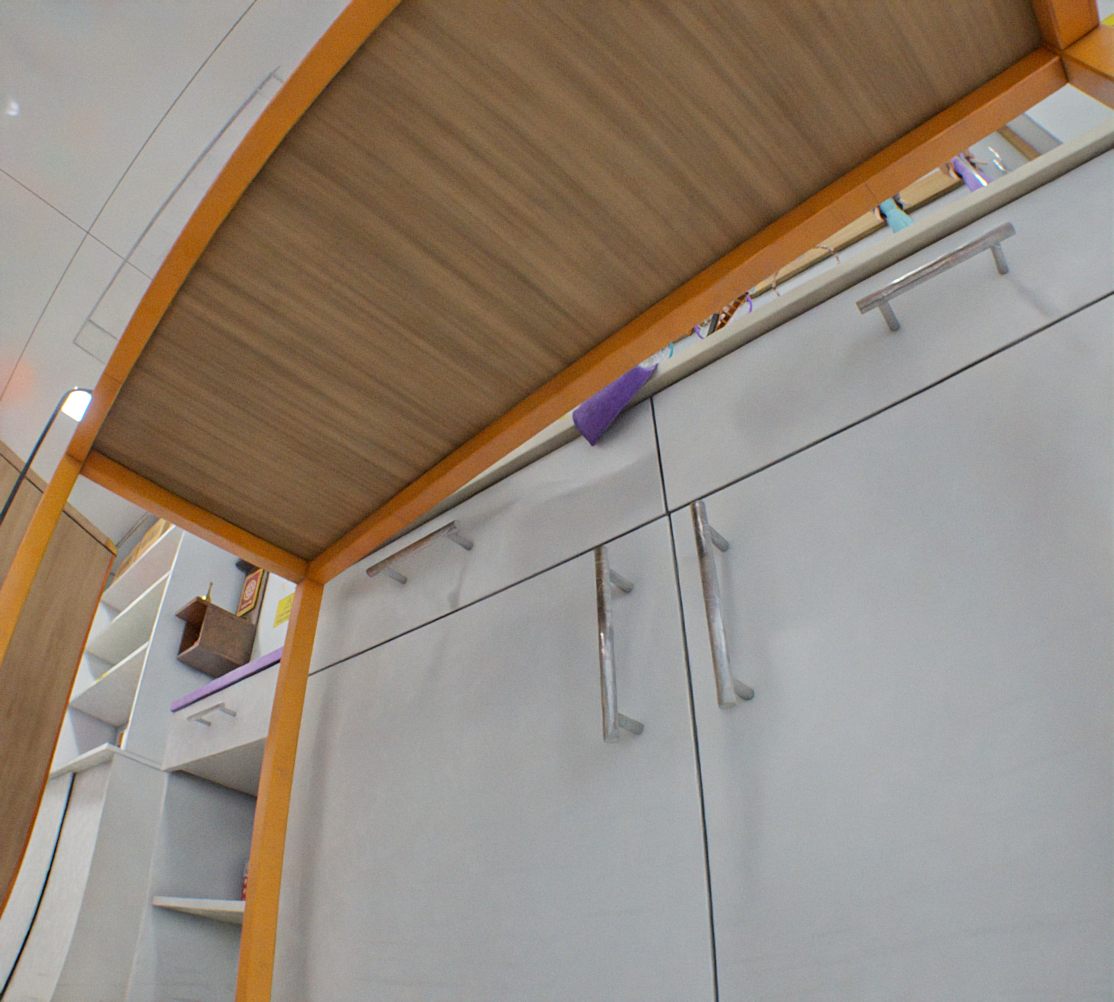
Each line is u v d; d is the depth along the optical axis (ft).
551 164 1.646
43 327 7.456
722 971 1.265
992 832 1.078
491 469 2.679
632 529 2.127
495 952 1.639
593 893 1.570
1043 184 1.670
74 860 6.111
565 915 1.581
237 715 3.931
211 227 1.637
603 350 2.052
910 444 1.628
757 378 2.085
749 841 1.402
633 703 1.801
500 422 2.293
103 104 5.415
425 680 2.396
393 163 1.629
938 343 1.700
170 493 2.585
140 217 6.464
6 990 5.739
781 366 2.043
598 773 1.755
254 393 2.217
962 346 1.643
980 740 1.187
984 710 1.212
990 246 1.573
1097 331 1.381
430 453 2.455
